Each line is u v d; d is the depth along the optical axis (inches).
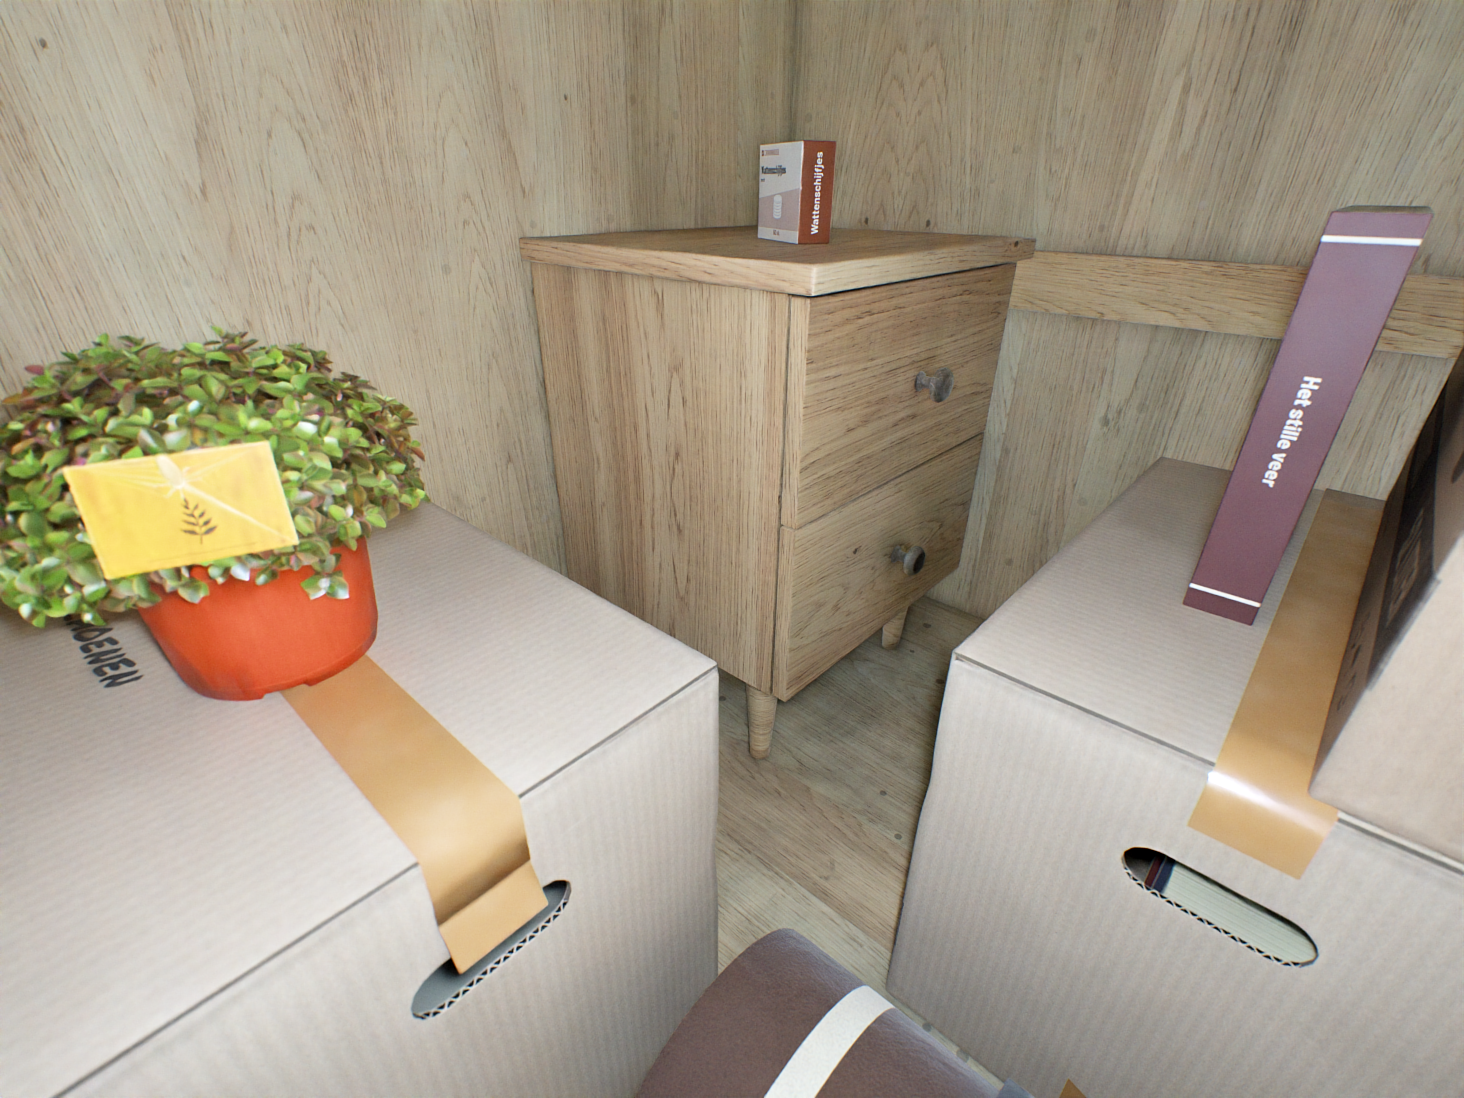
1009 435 38.58
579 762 13.85
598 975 16.85
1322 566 20.51
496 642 16.99
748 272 21.25
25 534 11.65
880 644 41.36
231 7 21.58
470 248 29.45
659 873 17.36
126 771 13.21
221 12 21.46
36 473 11.16
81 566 11.31
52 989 9.64
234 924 10.51
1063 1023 18.56
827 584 27.50
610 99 31.93
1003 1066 20.83
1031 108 32.45
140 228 21.70
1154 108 29.46
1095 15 29.70
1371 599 15.89
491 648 16.77
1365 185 26.12
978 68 33.34
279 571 13.79
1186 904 16.09
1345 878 12.68
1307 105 26.40
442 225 28.31
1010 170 33.95
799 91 39.78
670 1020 20.73
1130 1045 17.29
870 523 28.52
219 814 12.33
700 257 22.32
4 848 11.67
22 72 18.95
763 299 21.80
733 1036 15.19
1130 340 33.05
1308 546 21.65
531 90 29.17
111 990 9.64
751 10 36.12
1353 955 13.02
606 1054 18.50
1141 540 22.09
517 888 13.28
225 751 13.69
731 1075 14.66
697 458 26.47
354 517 13.83
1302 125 26.68
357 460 13.74
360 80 24.66
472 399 31.76
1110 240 32.18
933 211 37.10
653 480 28.76
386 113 25.57
